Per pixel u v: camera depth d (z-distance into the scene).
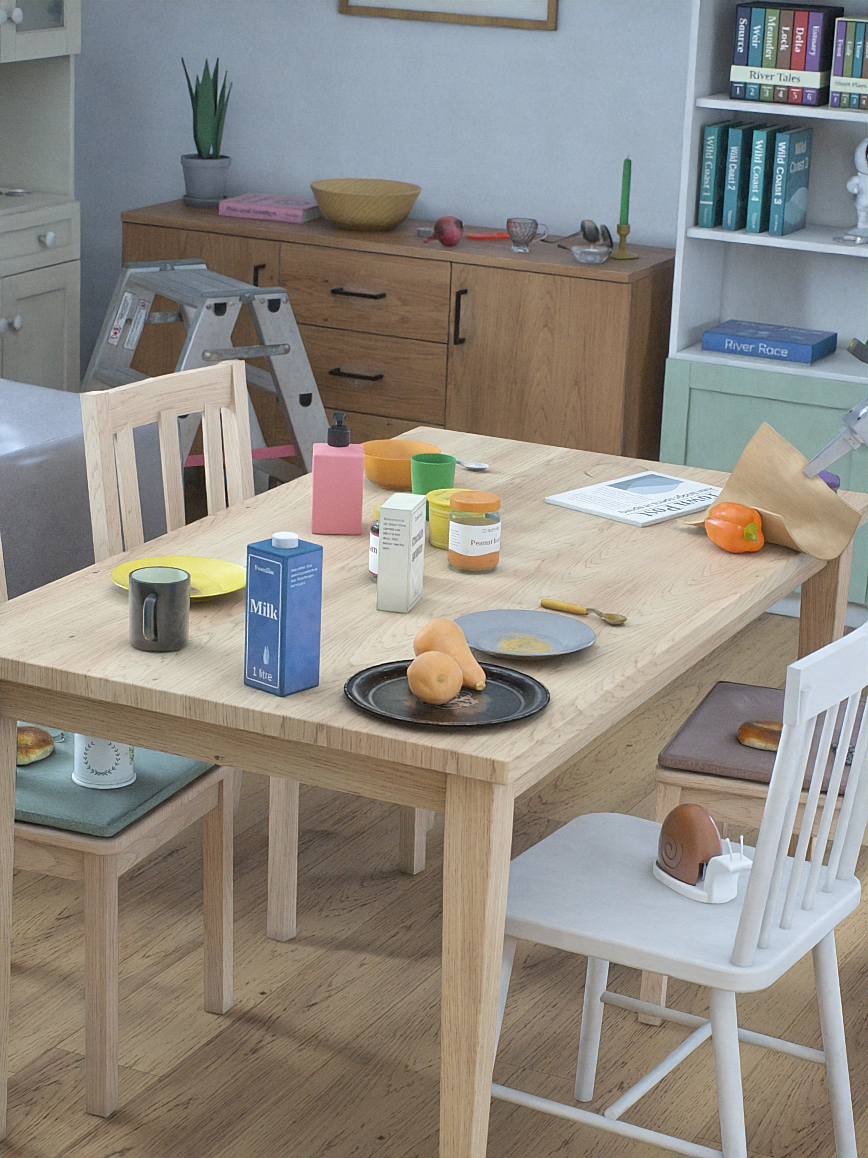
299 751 3.347
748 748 4.102
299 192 6.967
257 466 6.343
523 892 3.526
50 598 3.707
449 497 4.029
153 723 3.437
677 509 4.278
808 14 5.981
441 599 3.777
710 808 4.077
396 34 6.736
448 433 4.758
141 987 4.248
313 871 4.731
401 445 4.436
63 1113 3.837
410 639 3.593
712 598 3.836
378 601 3.710
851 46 5.952
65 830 3.743
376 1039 4.105
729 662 5.980
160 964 4.333
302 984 4.283
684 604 3.801
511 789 3.258
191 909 4.550
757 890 3.287
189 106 7.052
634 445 6.366
